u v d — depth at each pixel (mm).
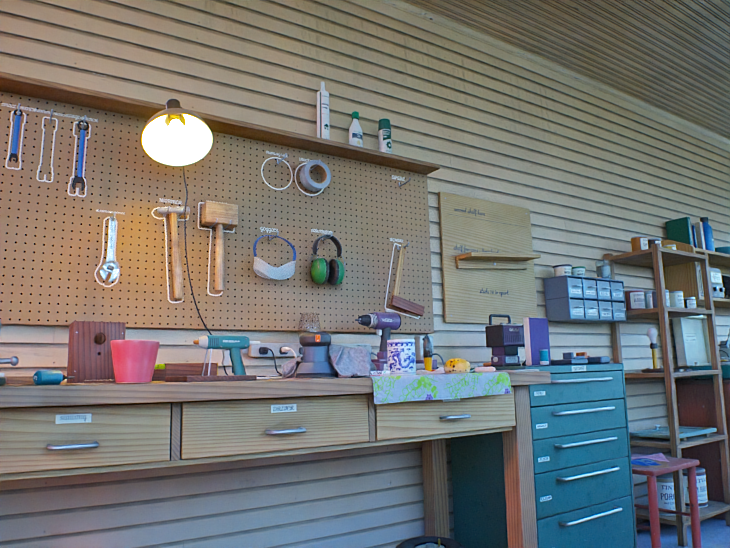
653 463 2533
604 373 2330
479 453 2245
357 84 2461
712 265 3909
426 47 2730
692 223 3652
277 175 2152
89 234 1760
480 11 2737
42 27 1800
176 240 1859
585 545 2117
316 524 2053
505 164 2900
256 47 2224
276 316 2062
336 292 2212
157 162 1911
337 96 2400
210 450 1329
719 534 2867
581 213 3192
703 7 2700
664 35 2948
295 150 2211
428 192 2595
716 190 4162
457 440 2358
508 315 2489
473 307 2602
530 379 1876
